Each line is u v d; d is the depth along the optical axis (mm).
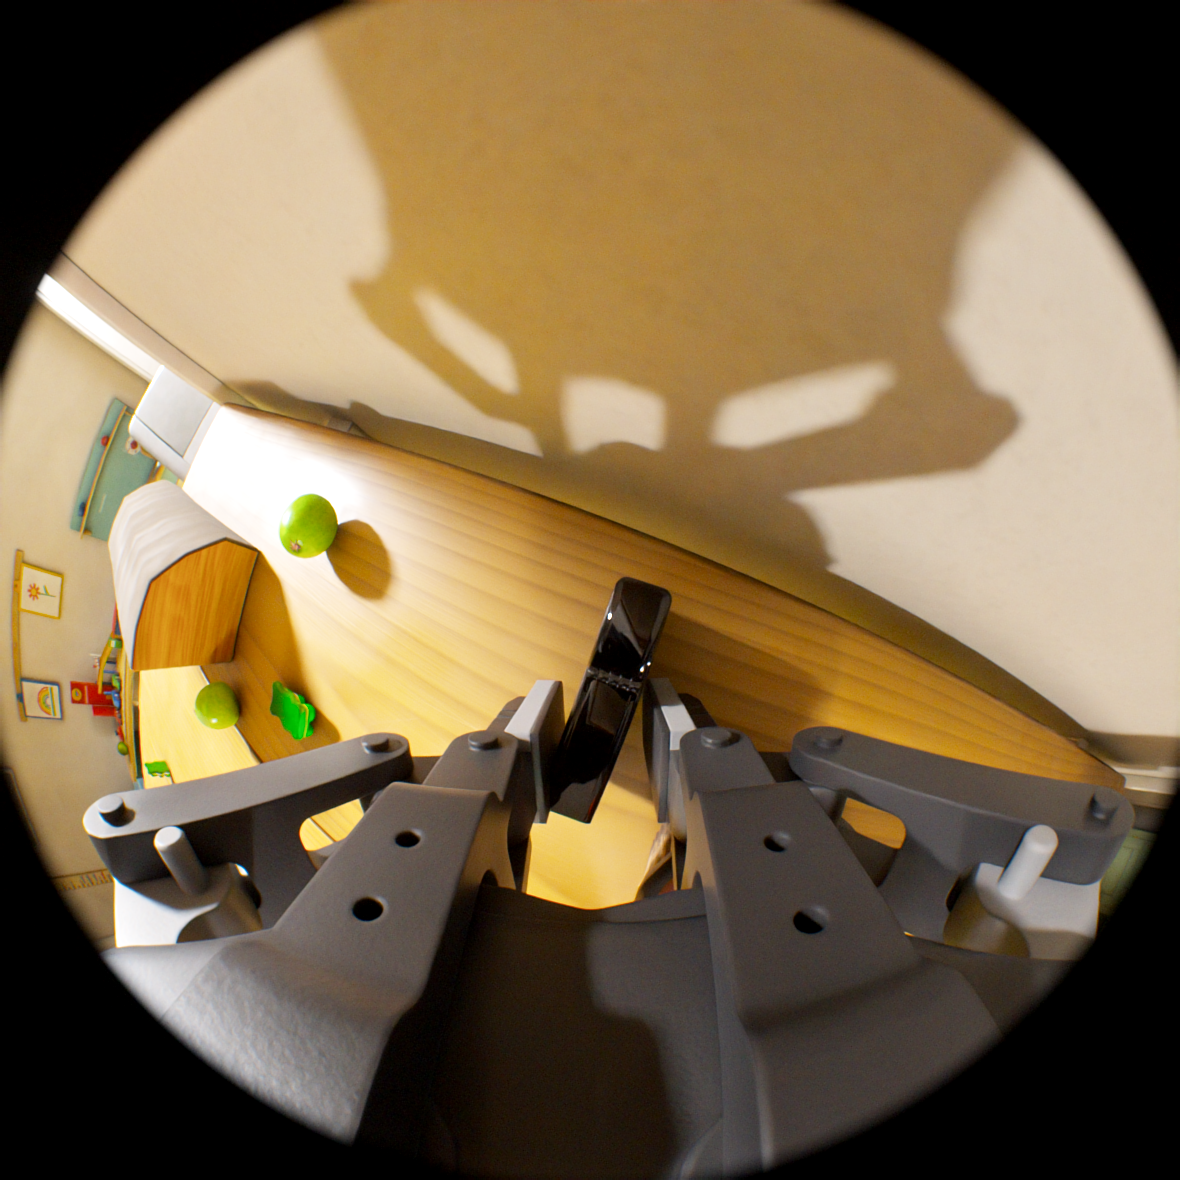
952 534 55
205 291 52
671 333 52
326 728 113
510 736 56
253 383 167
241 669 125
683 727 60
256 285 55
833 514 80
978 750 77
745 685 100
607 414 87
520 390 91
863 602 120
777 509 93
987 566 53
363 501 132
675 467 99
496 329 67
